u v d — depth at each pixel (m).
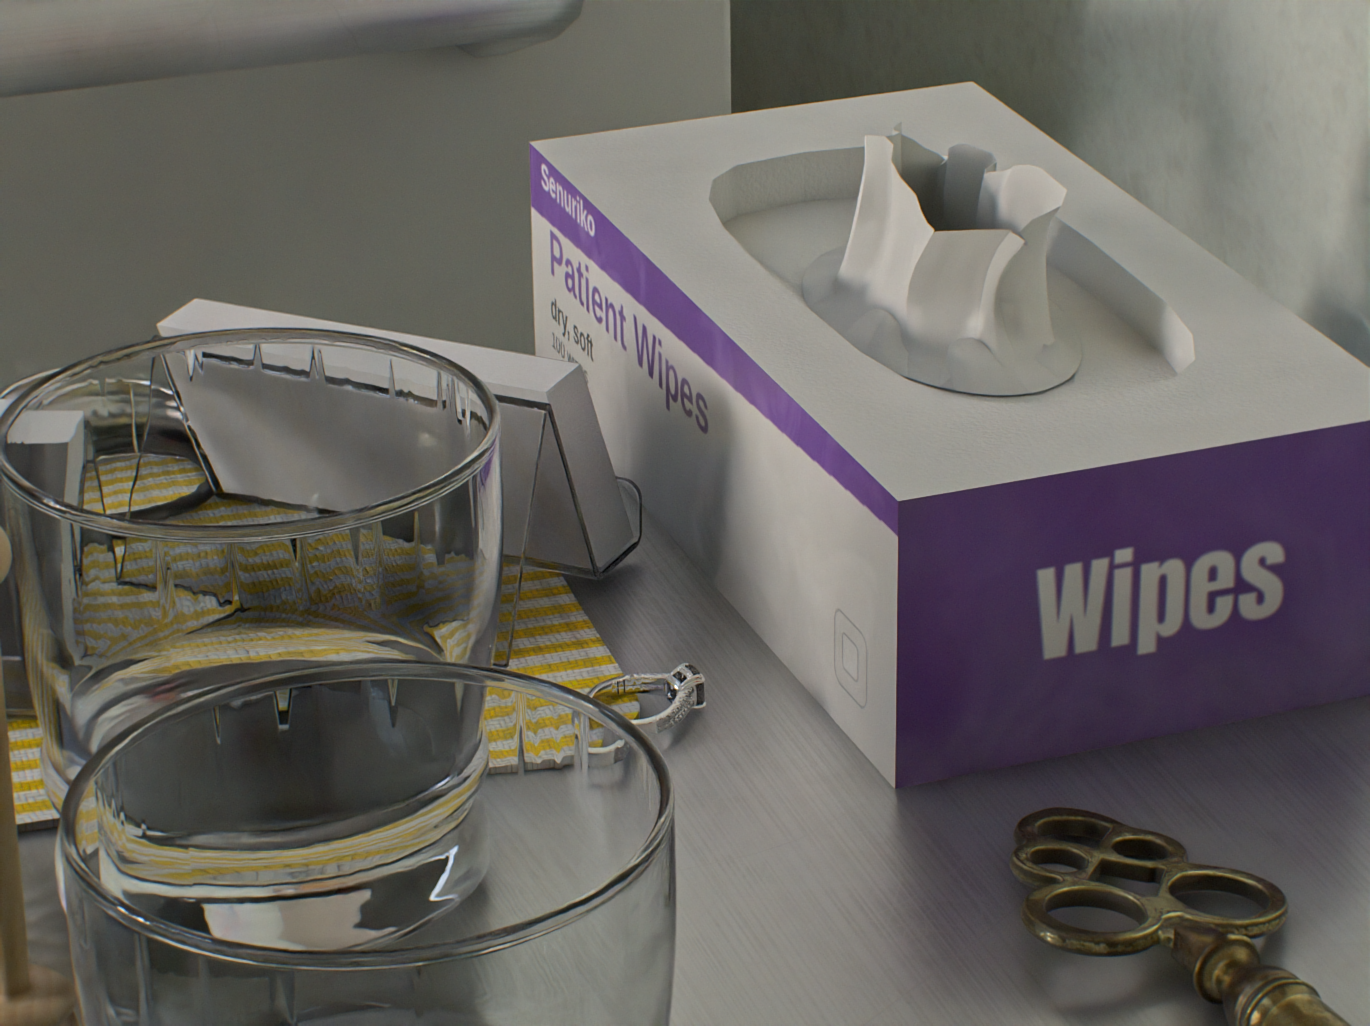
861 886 0.722
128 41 0.942
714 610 0.825
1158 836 0.729
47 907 0.718
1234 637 0.770
